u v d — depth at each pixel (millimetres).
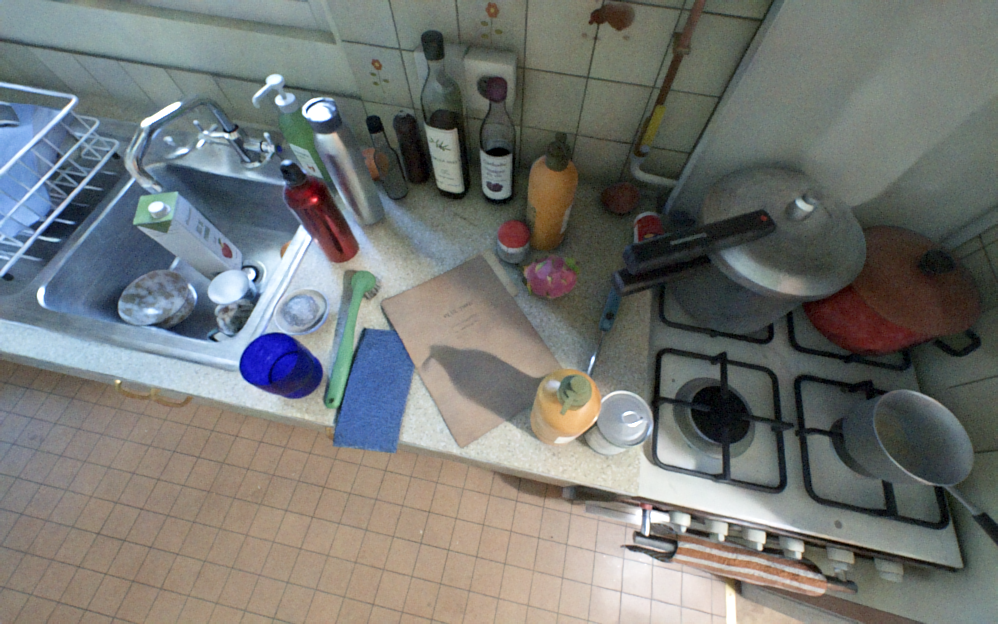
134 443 1430
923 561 580
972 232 643
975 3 419
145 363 631
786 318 735
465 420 597
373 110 766
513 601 1248
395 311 665
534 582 1271
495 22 578
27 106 777
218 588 1248
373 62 675
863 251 536
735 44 540
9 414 1466
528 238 683
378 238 745
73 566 1266
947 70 476
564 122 703
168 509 1341
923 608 618
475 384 622
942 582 600
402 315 662
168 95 842
